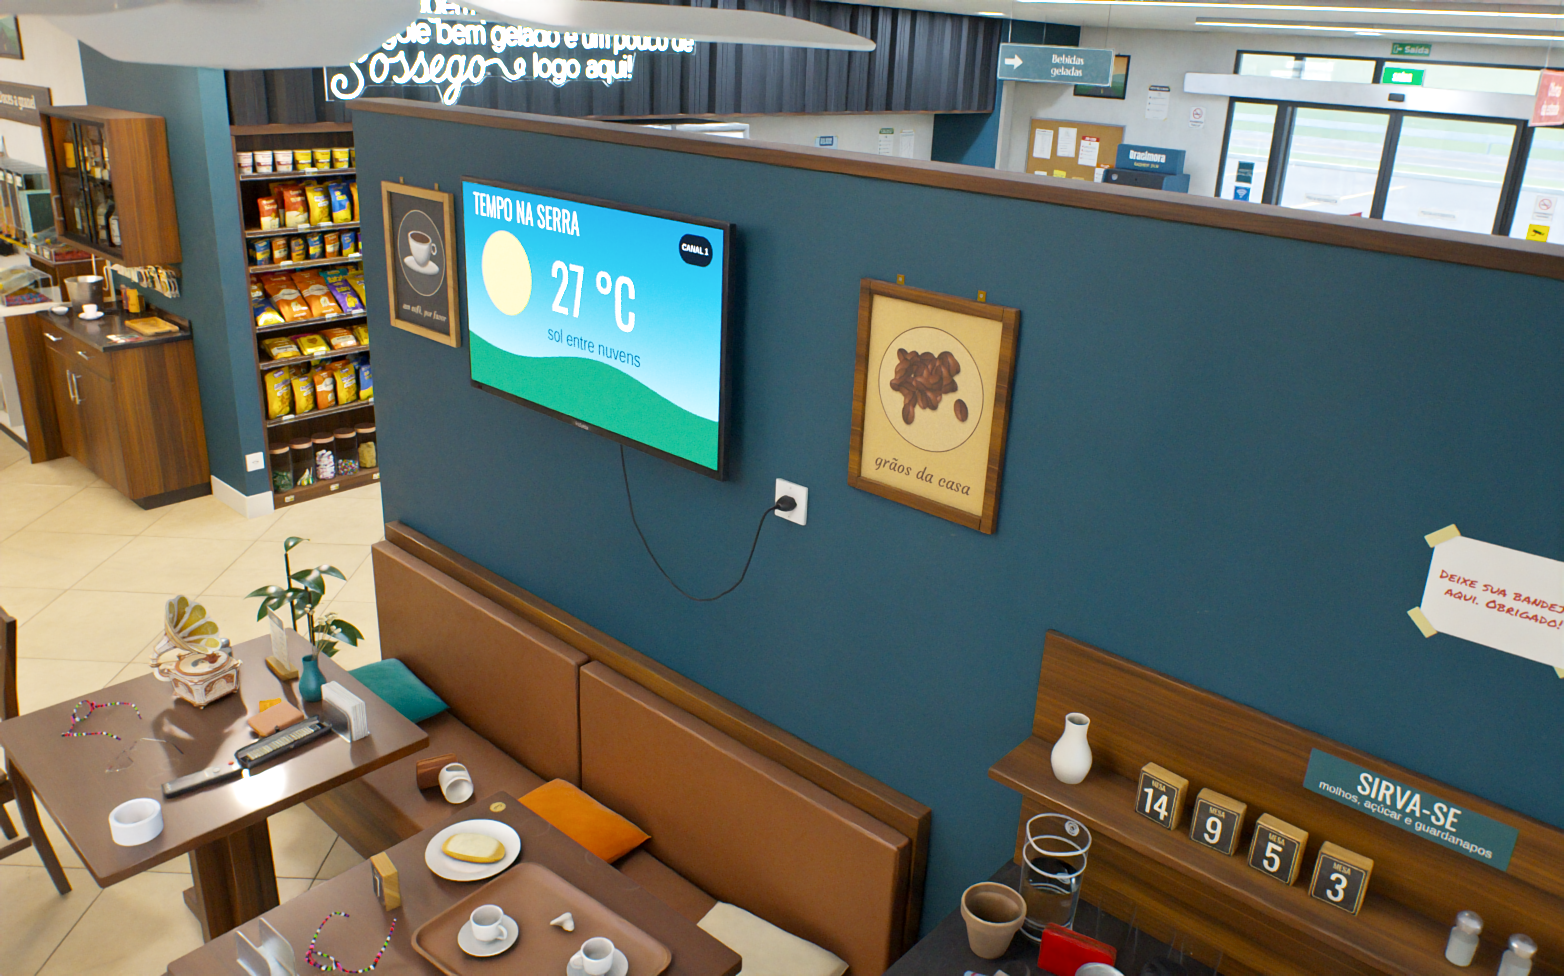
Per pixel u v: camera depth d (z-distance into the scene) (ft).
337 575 12.459
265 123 17.894
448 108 9.979
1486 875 5.473
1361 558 5.606
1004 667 7.235
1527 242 5.075
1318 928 5.596
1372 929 5.599
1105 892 7.025
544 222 8.889
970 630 7.349
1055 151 37.082
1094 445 6.455
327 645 12.761
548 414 9.438
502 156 9.480
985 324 6.718
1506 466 5.082
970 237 6.682
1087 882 7.100
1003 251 6.558
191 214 18.171
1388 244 5.165
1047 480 6.713
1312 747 5.925
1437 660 5.470
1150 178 33.337
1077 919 6.985
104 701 9.657
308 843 11.745
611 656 9.777
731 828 8.894
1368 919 5.666
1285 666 5.995
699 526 8.883
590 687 9.748
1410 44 29.654
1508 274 4.906
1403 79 29.709
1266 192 33.078
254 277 19.283
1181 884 6.646
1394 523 5.464
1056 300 6.405
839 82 27.854
